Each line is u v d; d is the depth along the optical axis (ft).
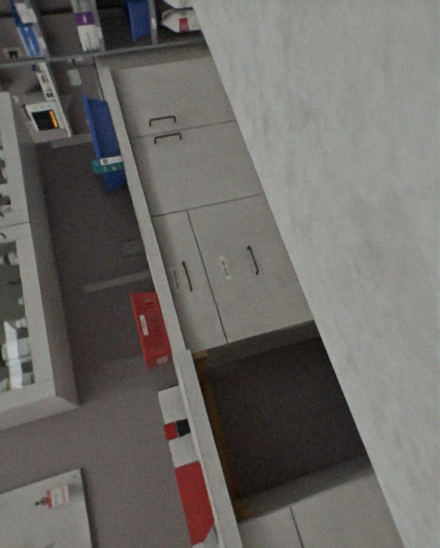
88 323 5.410
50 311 4.709
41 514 4.523
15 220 4.795
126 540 4.541
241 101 0.334
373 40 0.165
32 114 11.578
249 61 0.297
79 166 6.316
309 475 4.703
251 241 4.856
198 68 5.824
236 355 5.068
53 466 4.749
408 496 0.226
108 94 5.426
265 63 0.271
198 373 4.436
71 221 5.951
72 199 6.089
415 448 0.207
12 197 4.905
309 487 3.855
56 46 10.765
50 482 4.644
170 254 4.697
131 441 4.920
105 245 5.855
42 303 4.468
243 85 0.321
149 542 4.553
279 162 0.287
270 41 0.256
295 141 0.255
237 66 0.324
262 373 5.360
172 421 4.981
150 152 5.210
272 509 3.362
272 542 3.184
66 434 4.888
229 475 4.767
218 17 0.340
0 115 5.338
